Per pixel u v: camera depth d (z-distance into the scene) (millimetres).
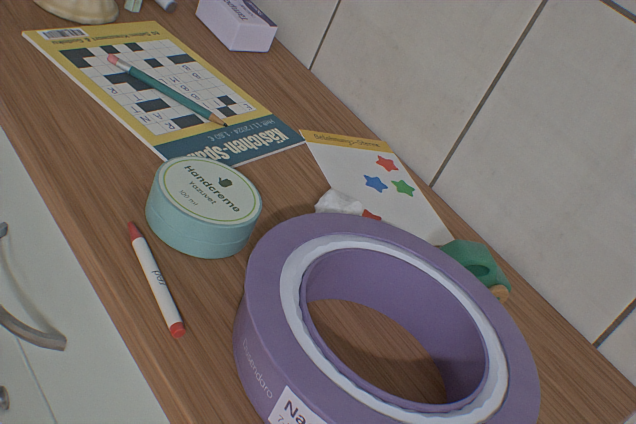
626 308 526
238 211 445
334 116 680
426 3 628
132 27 650
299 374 334
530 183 572
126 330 386
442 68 624
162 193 430
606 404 490
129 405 404
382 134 686
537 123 561
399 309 464
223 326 404
